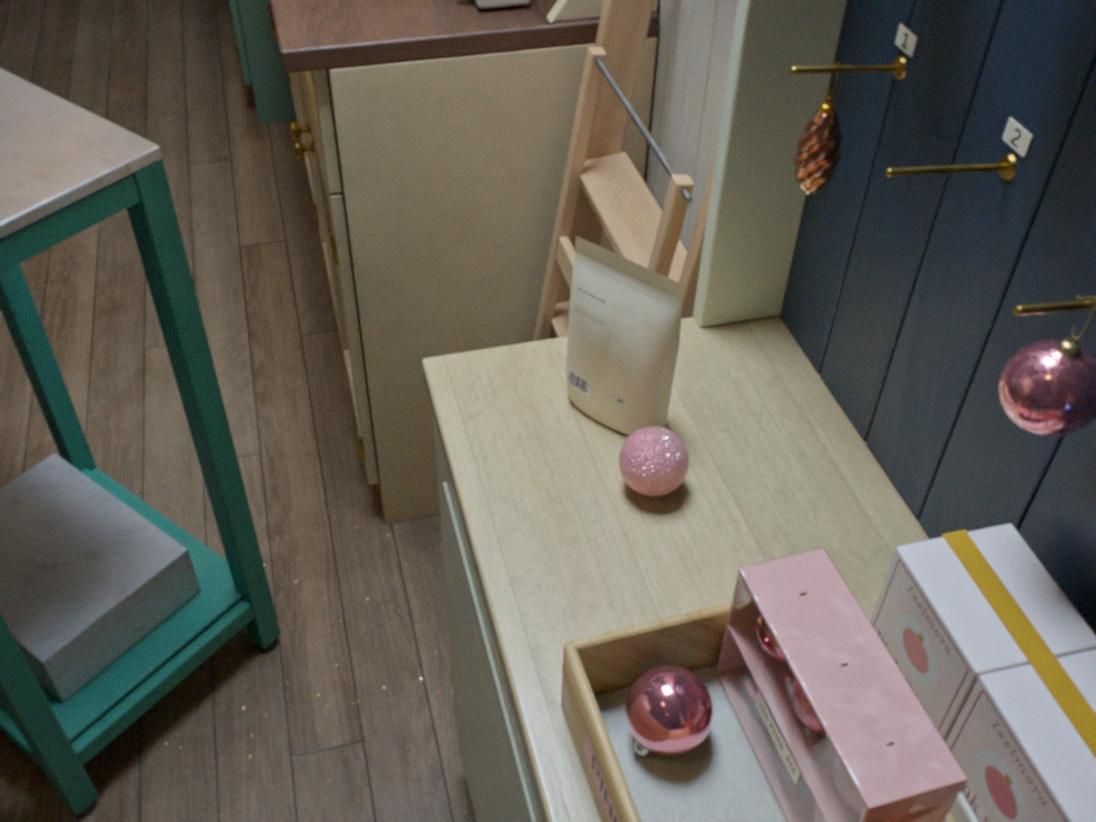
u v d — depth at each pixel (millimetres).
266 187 2778
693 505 934
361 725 1664
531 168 1537
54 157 1136
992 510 814
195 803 1569
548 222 1607
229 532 1549
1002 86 726
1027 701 655
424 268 1605
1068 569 739
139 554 1582
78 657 1501
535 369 1060
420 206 1533
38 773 1599
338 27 1388
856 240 946
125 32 3426
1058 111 678
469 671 1140
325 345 2323
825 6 901
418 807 1569
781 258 1075
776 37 908
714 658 799
